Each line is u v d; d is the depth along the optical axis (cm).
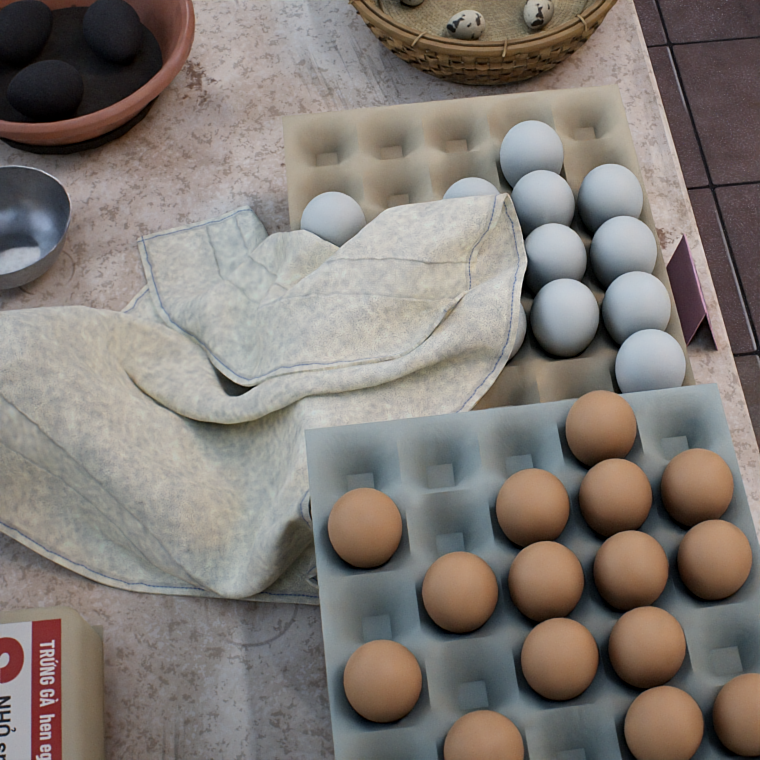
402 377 112.8
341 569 98.1
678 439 106.5
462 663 95.3
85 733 99.8
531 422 105.1
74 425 110.1
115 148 138.5
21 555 114.3
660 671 92.0
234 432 117.7
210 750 105.7
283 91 143.0
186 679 108.9
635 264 116.2
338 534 96.6
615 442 101.2
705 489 98.3
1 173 130.5
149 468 111.6
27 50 139.2
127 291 129.1
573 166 126.7
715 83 262.1
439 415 104.8
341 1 150.3
